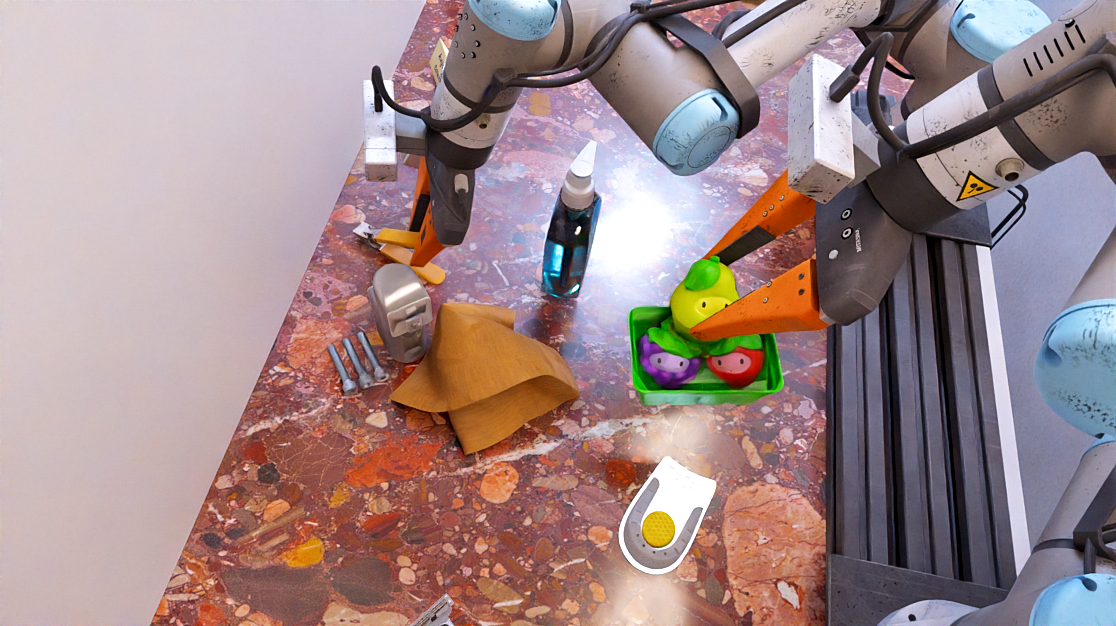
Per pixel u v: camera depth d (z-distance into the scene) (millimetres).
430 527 675
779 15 518
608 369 768
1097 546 454
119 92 449
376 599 641
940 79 740
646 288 822
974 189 398
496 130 606
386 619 633
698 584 665
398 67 972
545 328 788
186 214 550
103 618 546
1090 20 342
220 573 643
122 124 457
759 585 668
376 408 730
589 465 714
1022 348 1177
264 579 643
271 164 671
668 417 745
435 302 795
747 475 720
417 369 748
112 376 499
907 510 670
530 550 670
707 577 668
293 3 649
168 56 489
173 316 560
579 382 758
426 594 645
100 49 425
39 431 439
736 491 711
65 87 404
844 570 633
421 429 722
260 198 663
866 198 442
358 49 825
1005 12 704
